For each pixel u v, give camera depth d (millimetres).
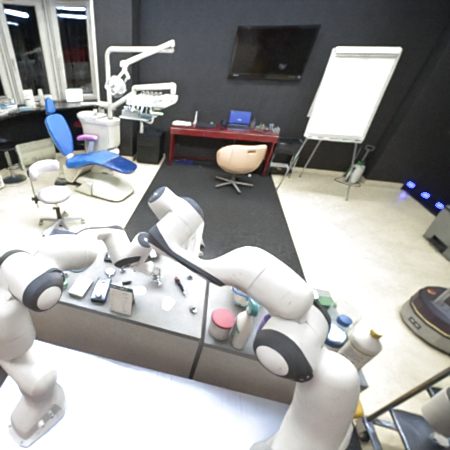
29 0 3842
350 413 513
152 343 1181
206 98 4389
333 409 513
